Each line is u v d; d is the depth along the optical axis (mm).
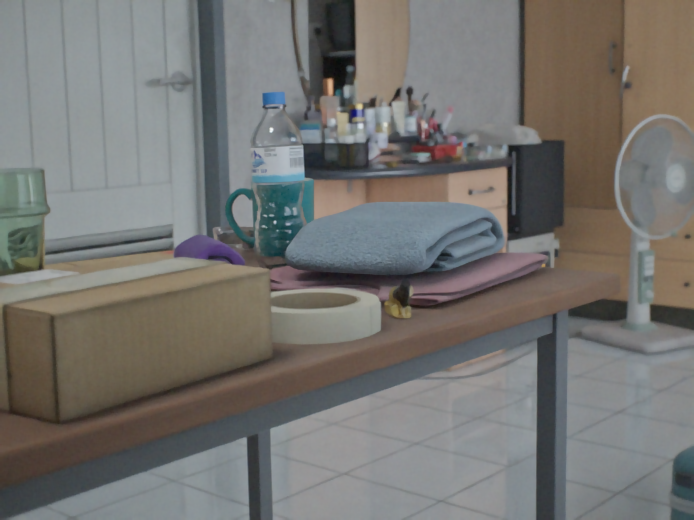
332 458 2786
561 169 4094
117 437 652
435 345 899
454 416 3137
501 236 1199
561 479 1156
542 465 1154
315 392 844
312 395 841
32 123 2907
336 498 2504
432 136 3908
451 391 3408
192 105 3326
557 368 1129
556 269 1191
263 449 1460
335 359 803
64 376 641
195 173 3358
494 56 4428
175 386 717
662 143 3819
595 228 4411
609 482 2574
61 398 641
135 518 2405
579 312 4522
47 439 616
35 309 644
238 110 3355
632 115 4242
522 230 3914
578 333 4187
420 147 3667
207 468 2728
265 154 1193
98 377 662
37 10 2890
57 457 620
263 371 761
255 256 1339
